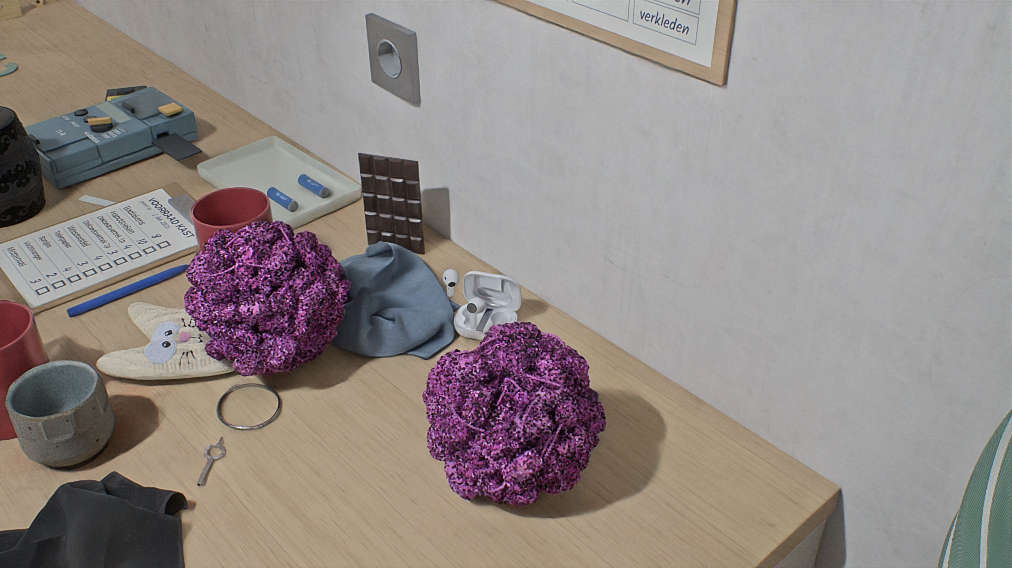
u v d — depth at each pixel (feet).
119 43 5.351
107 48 5.294
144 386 3.028
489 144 3.266
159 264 3.562
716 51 2.366
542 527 2.551
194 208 3.300
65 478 2.717
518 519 2.574
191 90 4.834
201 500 2.644
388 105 3.657
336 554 2.489
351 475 2.711
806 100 2.251
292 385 3.022
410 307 3.270
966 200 2.052
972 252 2.089
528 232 3.299
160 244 3.655
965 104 1.971
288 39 4.049
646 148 2.709
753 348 2.706
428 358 3.120
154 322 3.134
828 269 2.398
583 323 3.269
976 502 1.907
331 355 3.139
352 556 2.483
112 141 4.082
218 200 3.401
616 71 2.677
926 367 2.296
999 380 2.164
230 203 3.428
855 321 2.400
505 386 2.394
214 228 3.195
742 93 2.382
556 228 3.171
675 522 2.560
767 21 2.245
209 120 4.556
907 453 2.443
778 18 2.220
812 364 2.564
